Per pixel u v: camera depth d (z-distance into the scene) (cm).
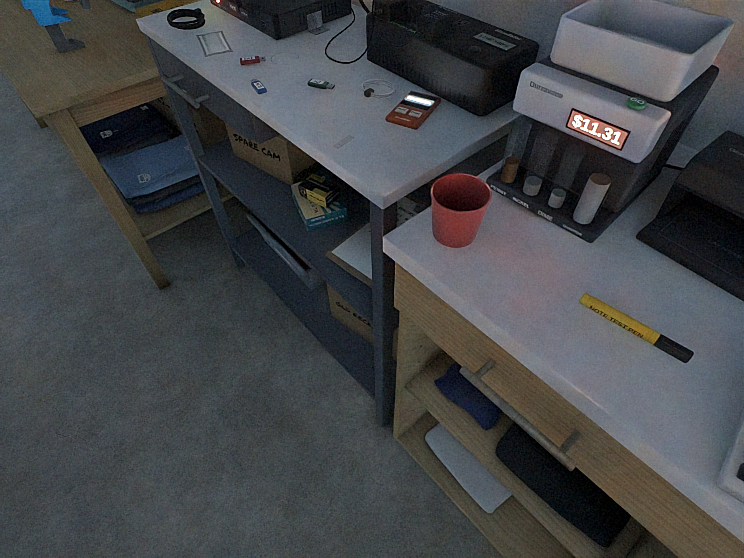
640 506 50.9
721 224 57.5
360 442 131.8
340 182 126.6
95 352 152.8
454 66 74.8
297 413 137.8
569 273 54.6
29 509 121.8
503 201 63.2
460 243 56.7
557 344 48.3
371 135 74.2
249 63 91.0
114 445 132.5
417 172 67.7
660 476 45.7
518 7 80.1
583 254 56.5
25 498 123.6
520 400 58.7
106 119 181.0
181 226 191.8
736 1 57.8
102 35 135.3
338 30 101.0
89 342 155.4
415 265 56.6
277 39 97.0
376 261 77.7
